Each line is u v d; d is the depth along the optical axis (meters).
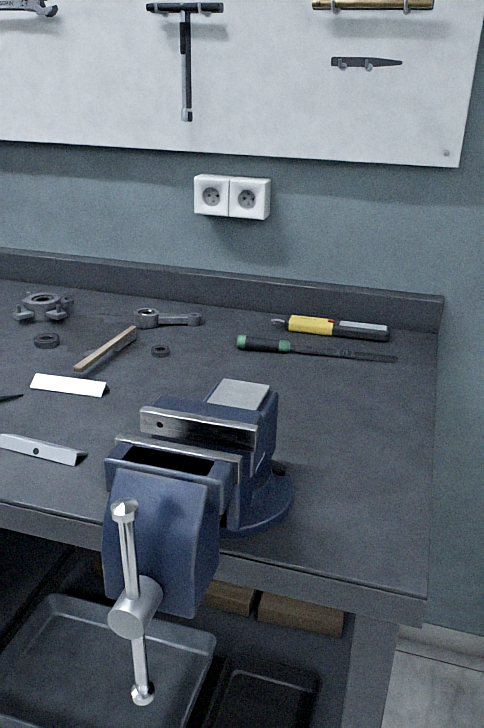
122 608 0.516
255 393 0.776
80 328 1.261
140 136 1.283
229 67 1.177
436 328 1.267
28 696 1.307
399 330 1.286
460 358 1.319
